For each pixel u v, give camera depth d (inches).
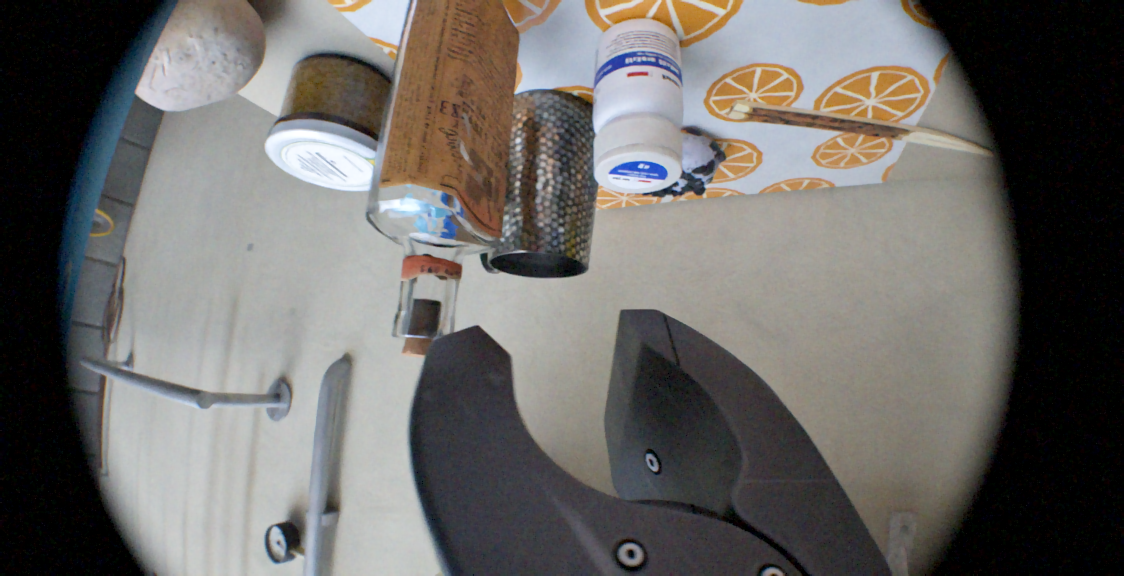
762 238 16.06
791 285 15.30
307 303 27.08
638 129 7.99
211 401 21.99
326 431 22.50
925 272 13.35
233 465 27.66
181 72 7.31
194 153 41.46
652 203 18.01
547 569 2.43
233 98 39.69
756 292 15.79
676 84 8.39
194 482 29.74
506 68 8.46
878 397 13.35
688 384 4.03
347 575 21.41
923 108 9.90
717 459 3.59
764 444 3.20
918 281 13.41
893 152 12.24
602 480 16.85
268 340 28.27
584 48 9.62
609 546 2.55
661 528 2.65
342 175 11.47
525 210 10.85
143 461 34.69
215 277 33.43
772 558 2.45
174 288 37.00
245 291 30.79
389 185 6.45
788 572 2.36
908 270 13.62
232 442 28.16
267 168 33.01
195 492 29.47
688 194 16.90
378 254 25.02
